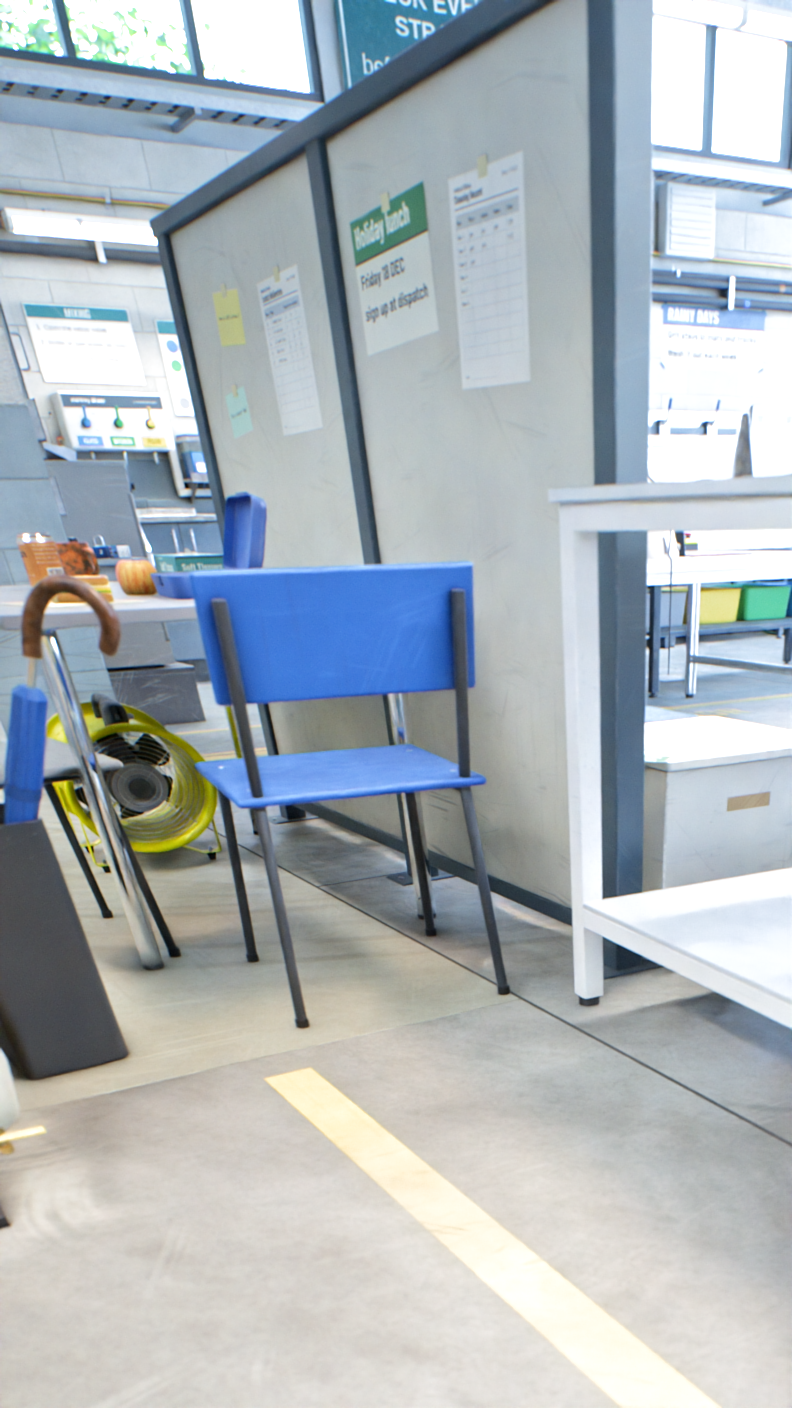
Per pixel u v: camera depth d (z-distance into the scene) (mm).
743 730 2233
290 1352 1195
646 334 1520
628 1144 1578
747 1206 1430
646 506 1360
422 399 1935
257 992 2121
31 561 2072
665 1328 1218
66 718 1901
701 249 6616
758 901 1869
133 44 11017
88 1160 1568
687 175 6253
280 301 2178
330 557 2452
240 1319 1247
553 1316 1240
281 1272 1324
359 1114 1674
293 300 2139
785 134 6665
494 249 1637
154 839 2876
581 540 1518
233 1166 1546
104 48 10964
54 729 2893
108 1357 1194
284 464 2447
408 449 2033
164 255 2470
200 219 2301
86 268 5388
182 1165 1551
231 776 1878
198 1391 1144
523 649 2000
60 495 3494
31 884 1625
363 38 5442
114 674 4791
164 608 1834
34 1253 1369
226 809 2029
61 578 1355
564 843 2158
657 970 2182
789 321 7213
